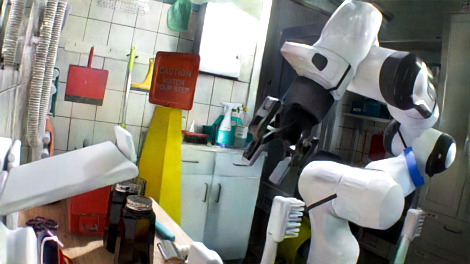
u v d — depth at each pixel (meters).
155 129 1.574
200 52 2.247
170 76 1.613
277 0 4.671
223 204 2.191
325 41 0.551
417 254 2.076
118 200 0.551
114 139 2.174
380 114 2.798
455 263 1.810
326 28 0.565
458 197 1.889
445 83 2.073
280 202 0.176
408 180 0.767
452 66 2.036
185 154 2.021
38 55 0.668
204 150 2.248
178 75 1.593
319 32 3.326
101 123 2.121
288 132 0.551
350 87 0.629
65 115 2.001
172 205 1.610
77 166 0.177
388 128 0.907
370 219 0.612
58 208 0.699
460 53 1.984
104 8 2.032
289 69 3.722
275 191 3.657
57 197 0.146
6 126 0.550
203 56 2.261
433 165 0.788
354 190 0.643
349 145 3.261
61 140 2.005
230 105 2.330
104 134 2.138
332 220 0.707
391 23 3.011
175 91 1.597
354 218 0.643
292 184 3.433
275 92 3.897
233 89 2.556
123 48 2.129
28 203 0.140
